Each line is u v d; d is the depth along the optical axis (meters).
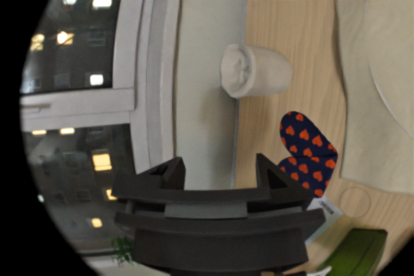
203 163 0.528
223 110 0.536
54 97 0.321
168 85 0.399
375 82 0.198
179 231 0.072
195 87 0.472
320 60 0.284
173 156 0.436
